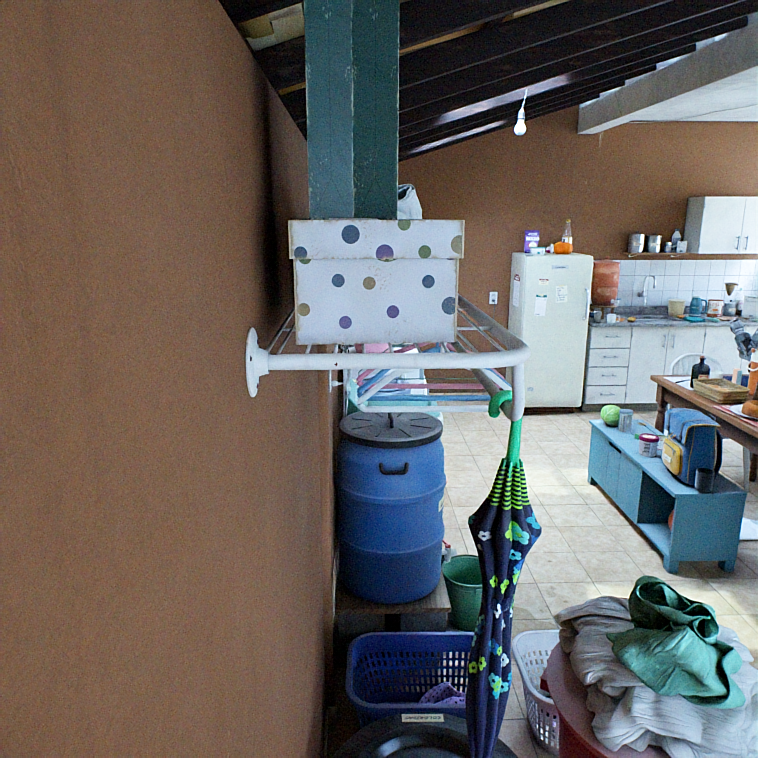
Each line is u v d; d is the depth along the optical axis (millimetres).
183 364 436
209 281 517
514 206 6061
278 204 996
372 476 2405
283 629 1014
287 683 1065
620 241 6182
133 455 337
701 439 3222
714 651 1333
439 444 2535
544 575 3304
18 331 222
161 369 386
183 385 436
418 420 2608
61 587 253
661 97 4301
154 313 374
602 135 5931
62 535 254
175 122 422
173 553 408
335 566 3271
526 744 2244
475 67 2408
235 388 625
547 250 5997
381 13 701
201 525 483
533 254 5738
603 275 5950
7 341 215
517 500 870
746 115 5620
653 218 6139
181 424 430
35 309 234
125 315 327
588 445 5186
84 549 275
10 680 215
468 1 1407
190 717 446
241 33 1277
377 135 732
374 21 703
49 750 242
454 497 4222
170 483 403
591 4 1895
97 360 291
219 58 563
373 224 737
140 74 353
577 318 5715
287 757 1056
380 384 1485
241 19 951
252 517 721
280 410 999
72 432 264
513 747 2232
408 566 2496
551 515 3969
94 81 290
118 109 319
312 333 767
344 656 2693
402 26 1414
